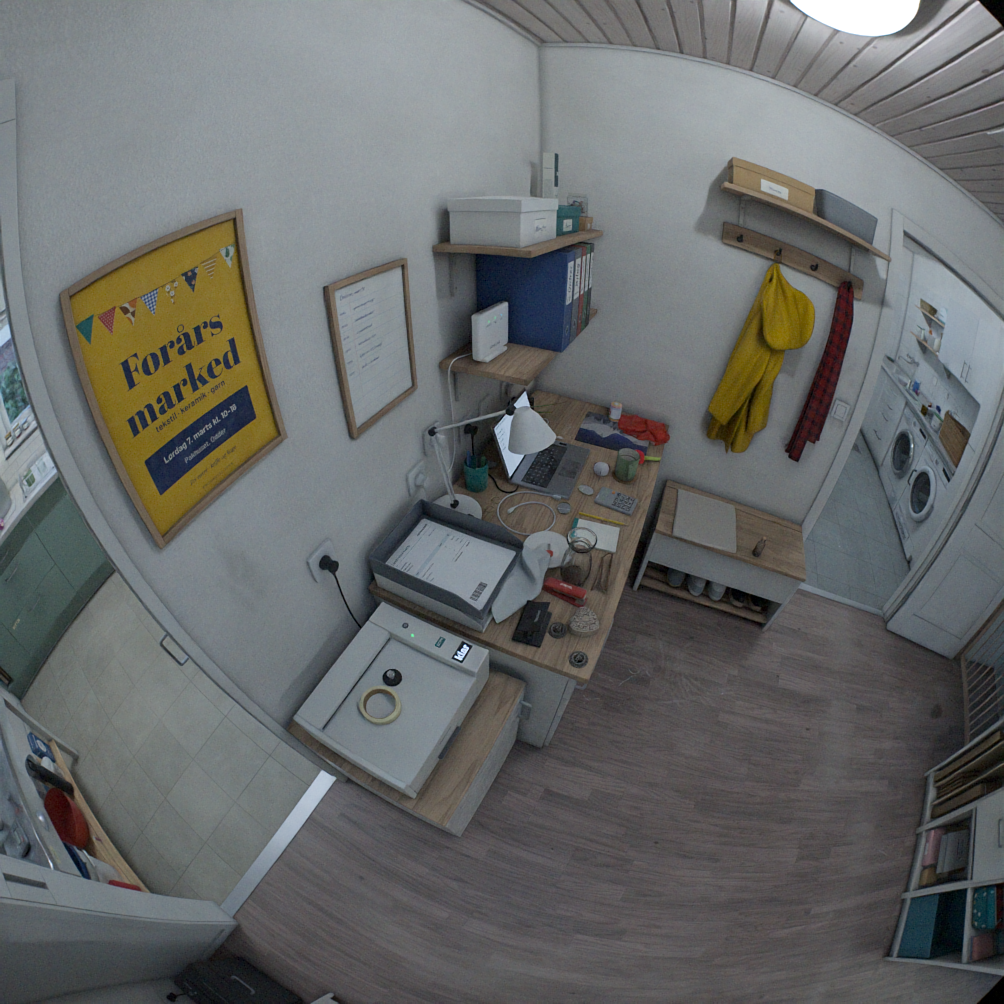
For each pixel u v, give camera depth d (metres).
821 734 1.304
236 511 0.708
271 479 0.773
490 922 0.919
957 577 1.117
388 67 0.515
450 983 0.663
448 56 0.618
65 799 0.652
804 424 1.393
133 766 1.162
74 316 0.290
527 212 0.875
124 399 0.424
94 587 1.911
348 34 0.364
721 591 1.885
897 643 1.536
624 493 1.478
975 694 0.913
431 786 0.877
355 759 0.784
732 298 1.341
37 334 0.241
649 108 0.955
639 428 1.753
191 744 1.357
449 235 1.020
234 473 0.665
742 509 1.828
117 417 0.421
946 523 1.177
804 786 1.132
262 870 0.975
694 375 1.631
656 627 1.893
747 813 1.127
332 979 0.597
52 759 0.777
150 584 0.545
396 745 0.842
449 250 0.964
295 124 0.453
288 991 0.459
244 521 0.733
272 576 0.842
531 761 1.454
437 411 1.292
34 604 1.334
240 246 0.501
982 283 0.412
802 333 1.173
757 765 1.289
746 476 1.774
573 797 1.325
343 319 0.800
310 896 0.933
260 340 0.624
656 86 0.859
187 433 0.555
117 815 0.901
